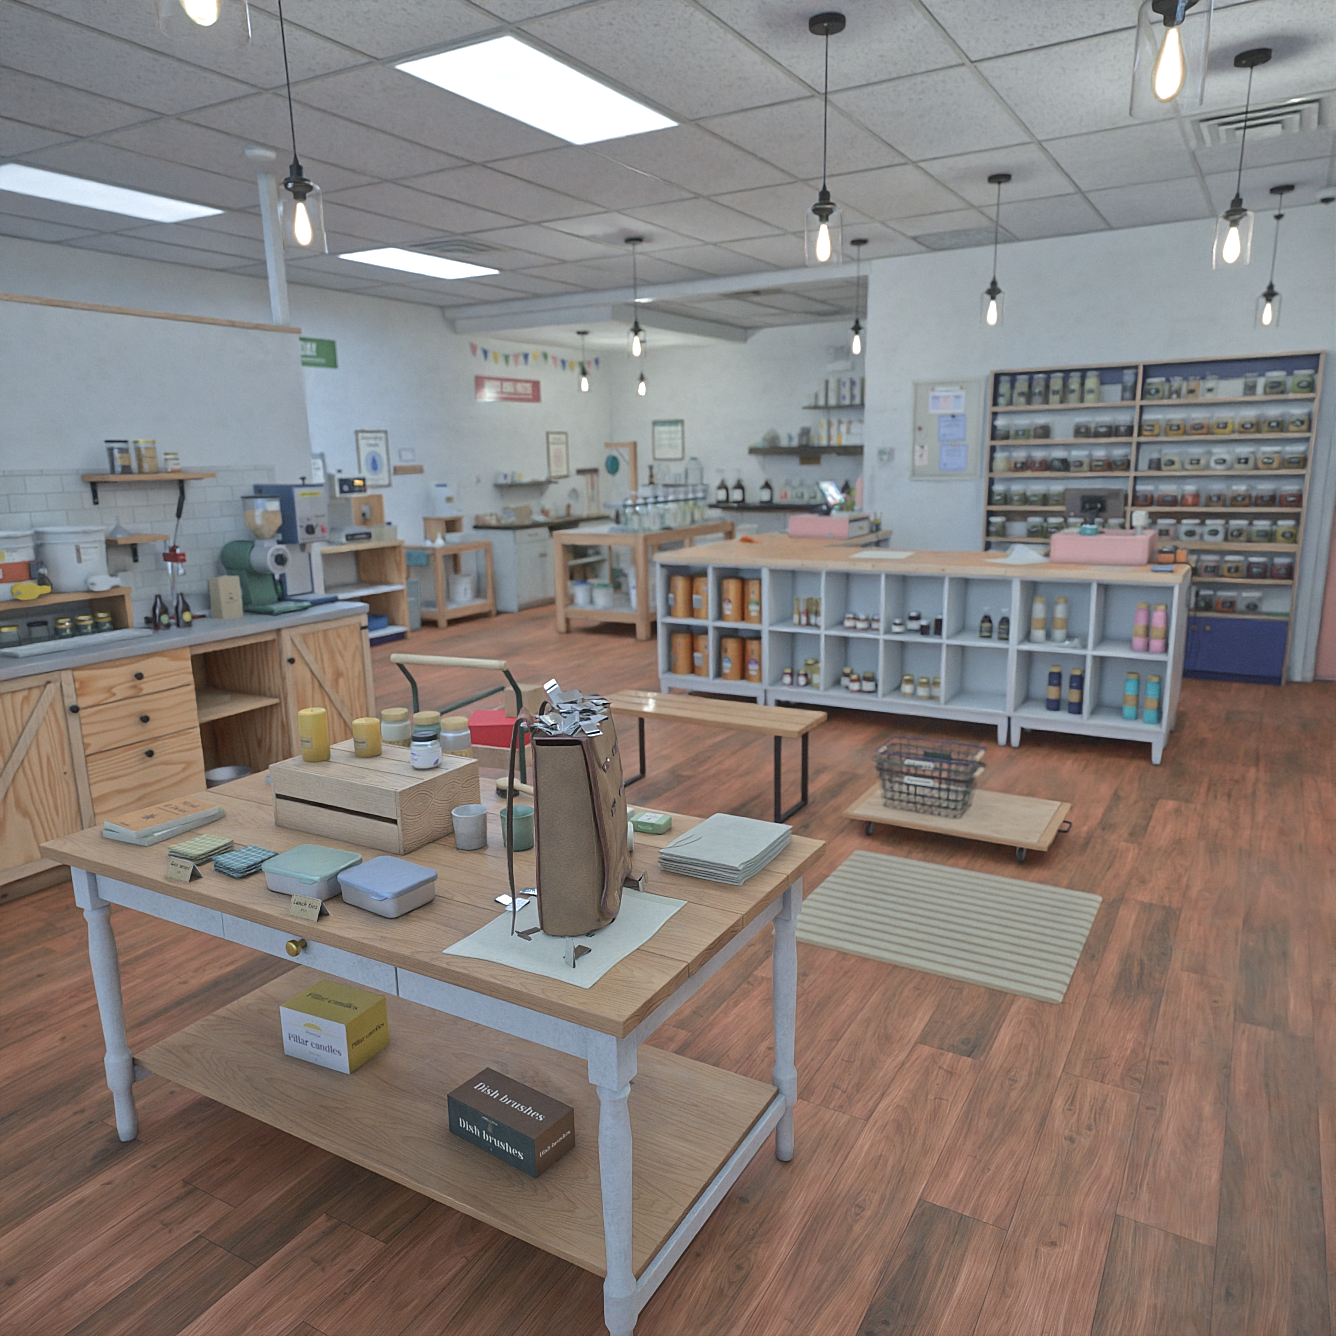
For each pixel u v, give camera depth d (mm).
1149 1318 1988
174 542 4795
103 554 4377
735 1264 2123
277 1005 2766
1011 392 7610
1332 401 6659
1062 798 4825
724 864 2074
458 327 10245
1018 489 7717
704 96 4223
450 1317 2012
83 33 3549
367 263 7762
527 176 5386
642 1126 2241
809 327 11279
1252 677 6993
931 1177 2361
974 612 5967
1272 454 6681
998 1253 2143
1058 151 5157
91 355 4536
